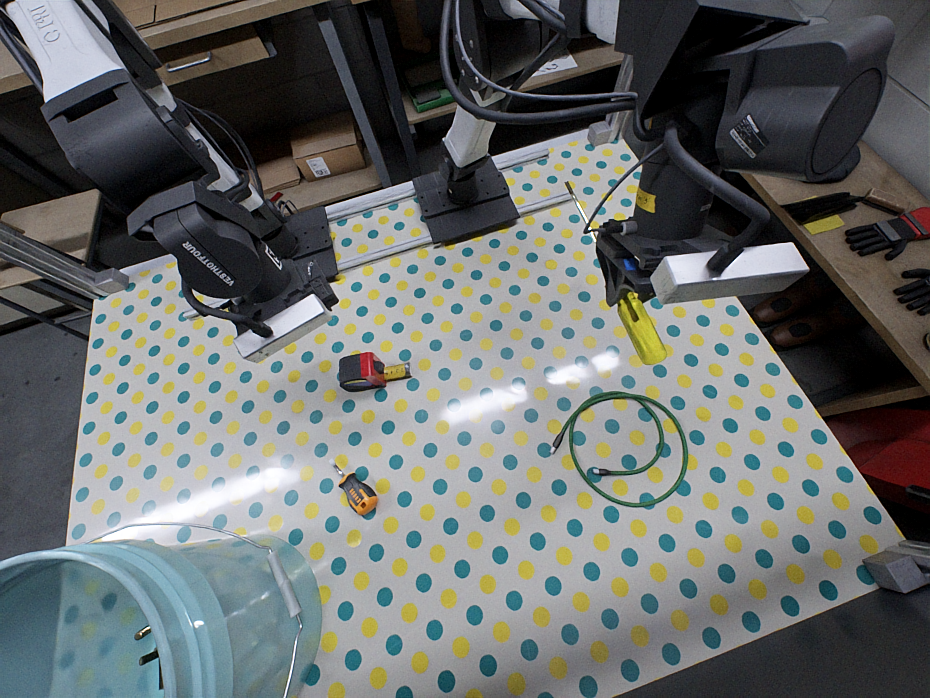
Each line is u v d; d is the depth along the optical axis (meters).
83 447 0.630
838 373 1.316
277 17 1.369
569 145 0.826
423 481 0.570
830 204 1.030
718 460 0.552
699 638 0.471
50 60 0.262
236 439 0.617
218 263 0.275
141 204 0.271
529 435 0.586
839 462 0.539
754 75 0.189
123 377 0.678
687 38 0.194
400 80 1.440
